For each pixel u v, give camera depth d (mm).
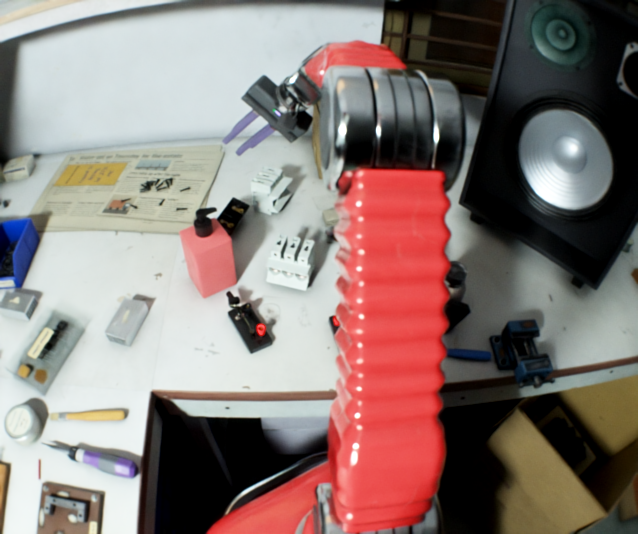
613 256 775
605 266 804
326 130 317
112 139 1258
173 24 1003
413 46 1137
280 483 779
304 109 731
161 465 1015
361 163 302
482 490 1185
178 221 1017
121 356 770
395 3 1028
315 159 1190
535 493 928
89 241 975
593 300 893
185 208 1044
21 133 1184
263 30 1043
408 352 325
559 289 915
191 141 1277
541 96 732
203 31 1030
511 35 700
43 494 556
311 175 1161
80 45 1001
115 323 784
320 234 1006
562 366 773
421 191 312
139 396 717
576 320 853
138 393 721
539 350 801
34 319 811
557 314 864
